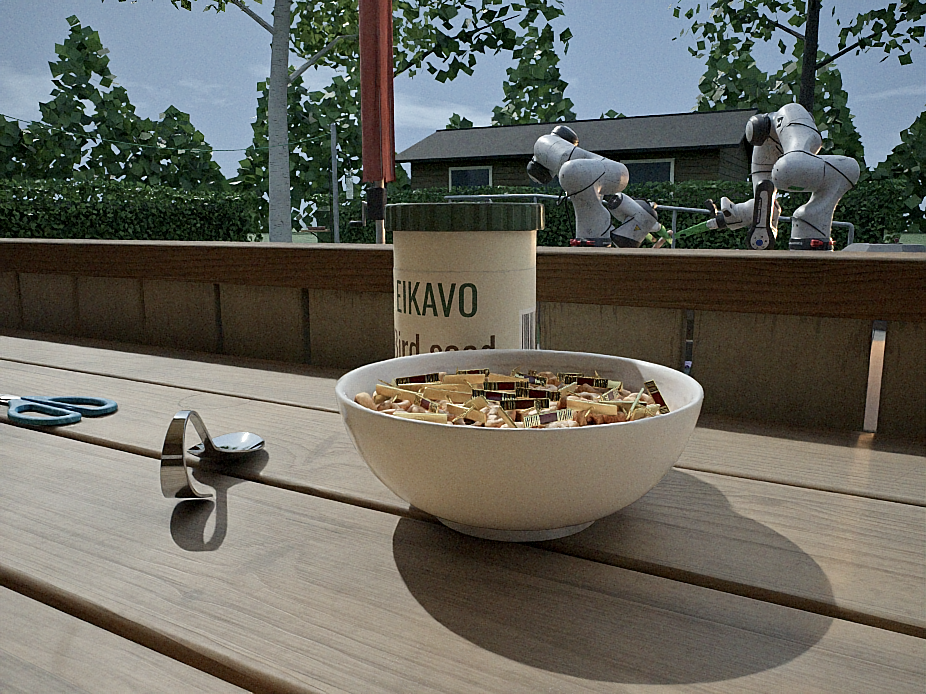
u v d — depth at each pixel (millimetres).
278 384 622
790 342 533
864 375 513
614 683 221
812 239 2253
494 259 432
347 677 224
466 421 326
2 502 365
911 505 354
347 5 9708
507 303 441
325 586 280
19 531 330
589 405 317
